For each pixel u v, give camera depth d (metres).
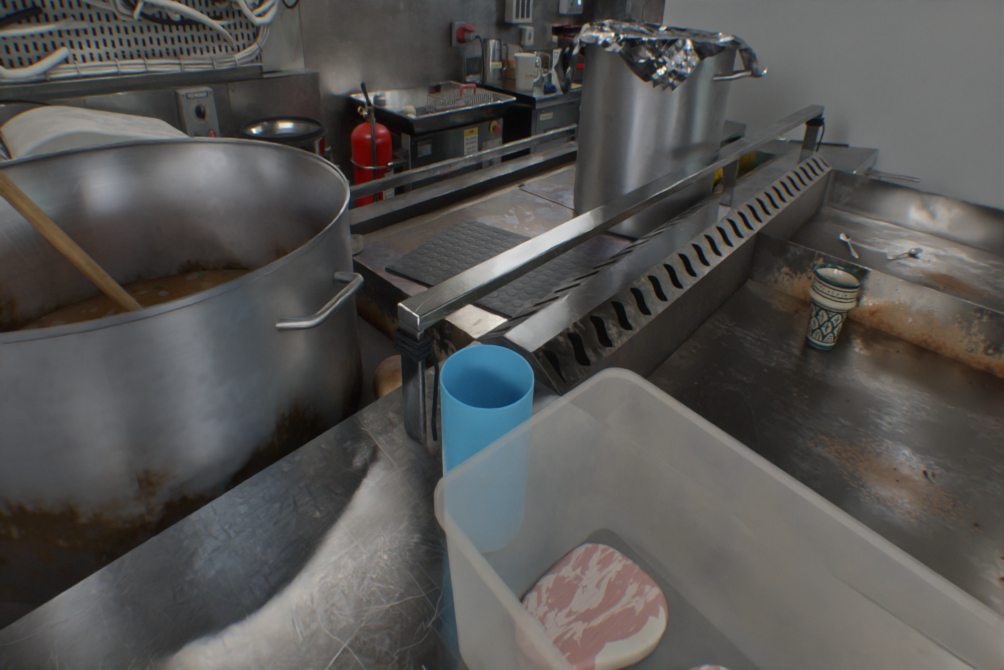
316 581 0.480
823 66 2.240
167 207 0.945
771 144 2.223
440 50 3.076
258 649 0.431
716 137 1.348
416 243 1.311
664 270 0.964
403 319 0.579
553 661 0.413
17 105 1.720
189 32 2.092
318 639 0.439
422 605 0.466
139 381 0.502
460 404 0.452
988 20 1.873
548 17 3.692
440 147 2.655
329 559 0.498
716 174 1.711
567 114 3.211
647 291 0.909
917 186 2.126
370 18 2.696
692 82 1.246
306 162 0.889
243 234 0.989
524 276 1.185
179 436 0.540
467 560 0.503
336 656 0.429
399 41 2.858
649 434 0.805
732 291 1.182
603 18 3.983
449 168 1.767
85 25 1.837
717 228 1.243
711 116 1.302
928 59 2.007
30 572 0.535
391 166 2.333
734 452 0.783
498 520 0.497
